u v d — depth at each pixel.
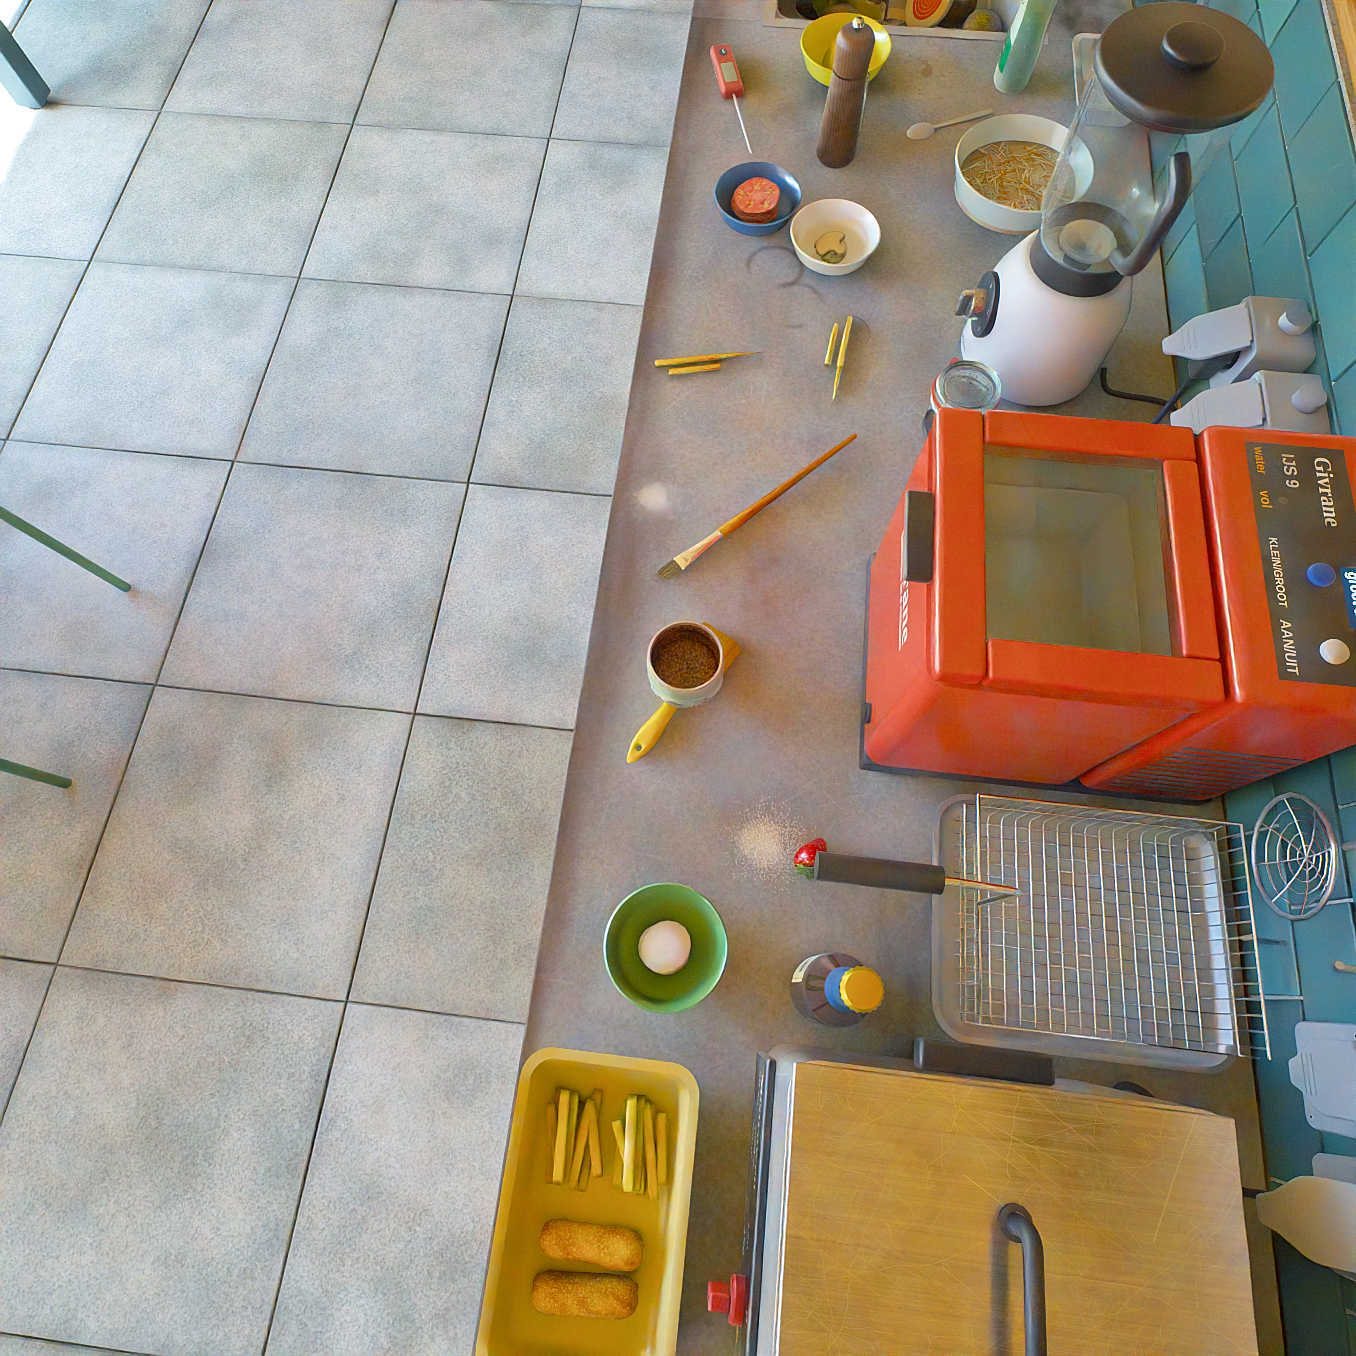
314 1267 1.511
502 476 2.093
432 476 2.096
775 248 1.134
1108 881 0.834
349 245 2.369
